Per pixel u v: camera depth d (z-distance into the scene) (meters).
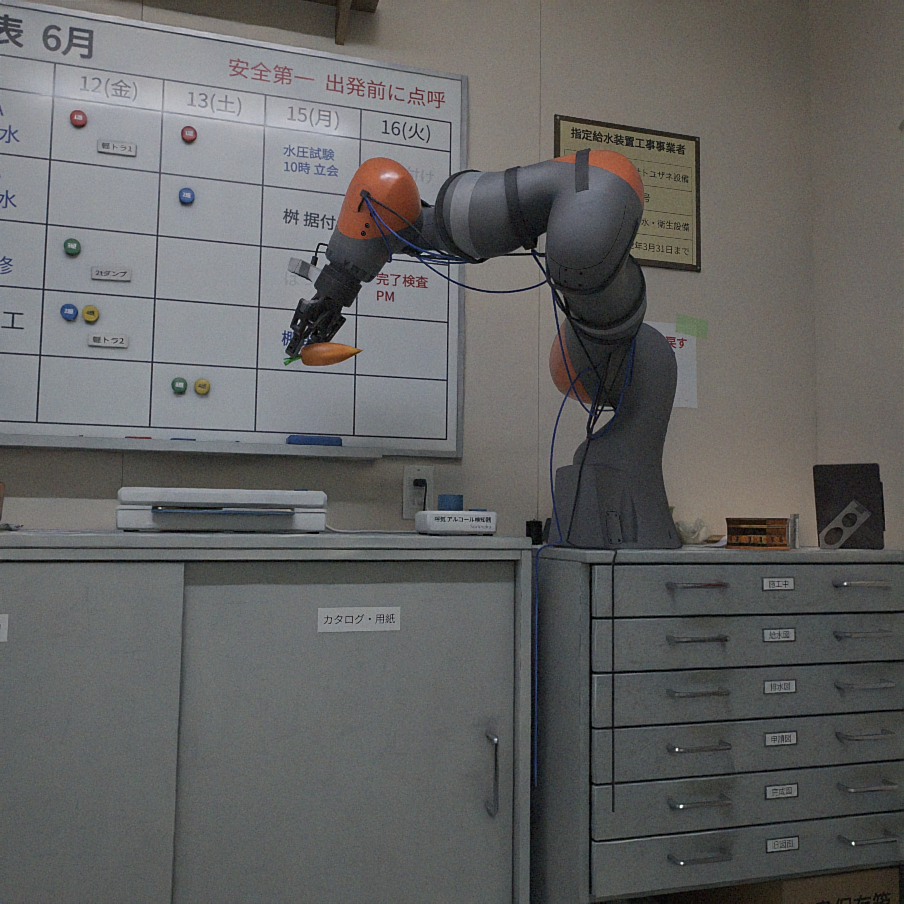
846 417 2.127
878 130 2.056
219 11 1.861
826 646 1.535
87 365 1.721
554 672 1.516
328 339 1.574
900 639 1.582
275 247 1.846
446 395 1.933
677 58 2.188
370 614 1.440
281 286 1.844
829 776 1.518
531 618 1.631
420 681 1.457
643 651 1.431
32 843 1.255
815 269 2.255
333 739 1.409
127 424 1.735
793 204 2.259
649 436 1.589
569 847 1.431
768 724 1.490
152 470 1.756
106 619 1.305
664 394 1.598
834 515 1.748
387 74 1.946
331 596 1.424
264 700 1.382
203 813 1.344
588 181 1.258
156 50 1.803
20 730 1.261
